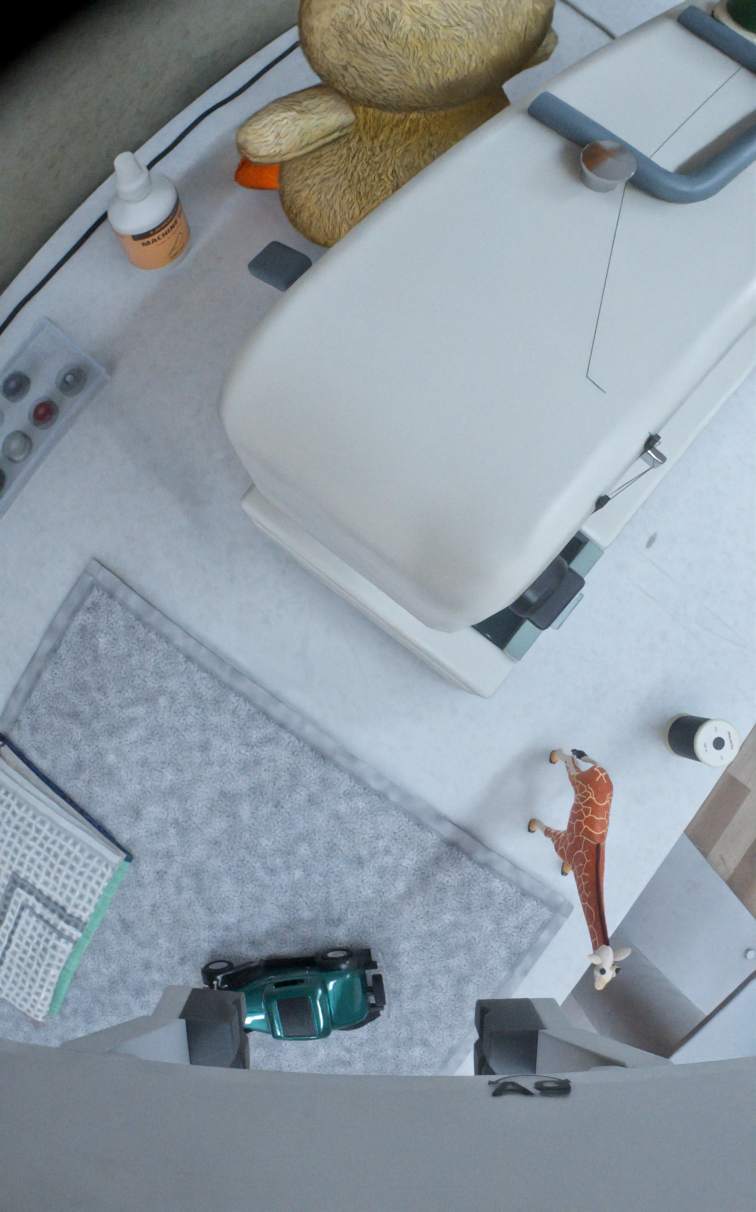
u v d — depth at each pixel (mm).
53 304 397
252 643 464
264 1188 64
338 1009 459
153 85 355
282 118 292
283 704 470
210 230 422
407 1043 507
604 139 184
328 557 392
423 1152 75
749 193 207
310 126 302
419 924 502
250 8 356
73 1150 60
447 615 241
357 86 270
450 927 508
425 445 193
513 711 510
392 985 501
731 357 437
